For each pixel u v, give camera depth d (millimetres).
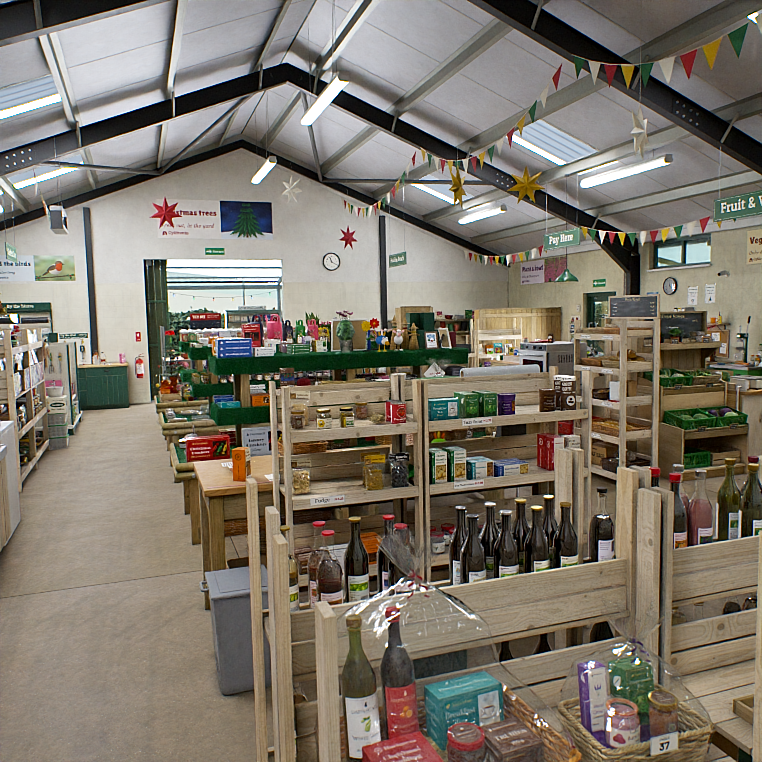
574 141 10068
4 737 2952
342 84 7673
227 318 12014
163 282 14630
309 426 3425
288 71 10249
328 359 5850
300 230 15226
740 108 7657
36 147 9236
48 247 13601
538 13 6867
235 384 6057
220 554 3559
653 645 1783
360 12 8272
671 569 1782
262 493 3618
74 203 13631
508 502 4030
